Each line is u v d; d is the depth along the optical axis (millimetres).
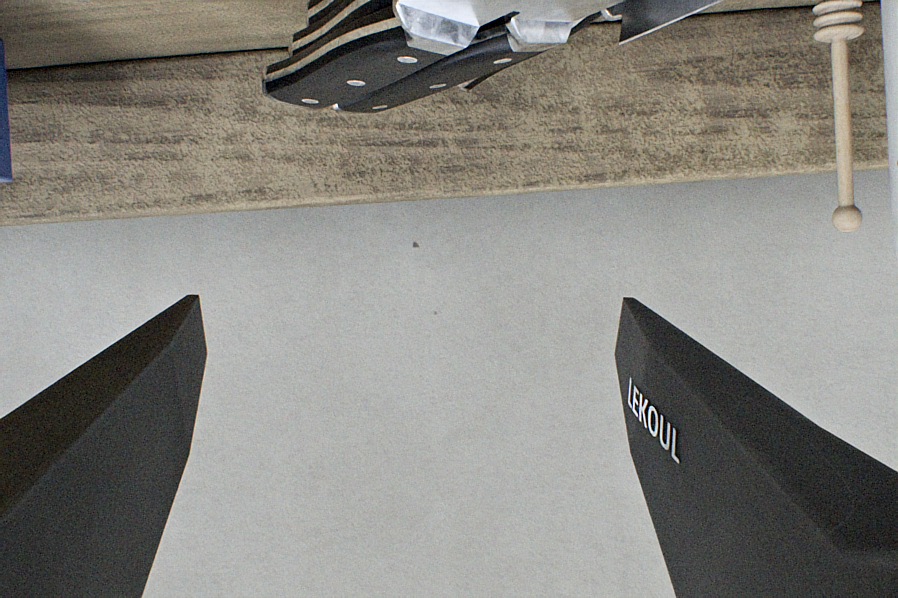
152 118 458
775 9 432
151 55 455
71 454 87
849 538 76
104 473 94
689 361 107
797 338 474
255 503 502
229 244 498
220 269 499
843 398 474
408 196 450
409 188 448
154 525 109
